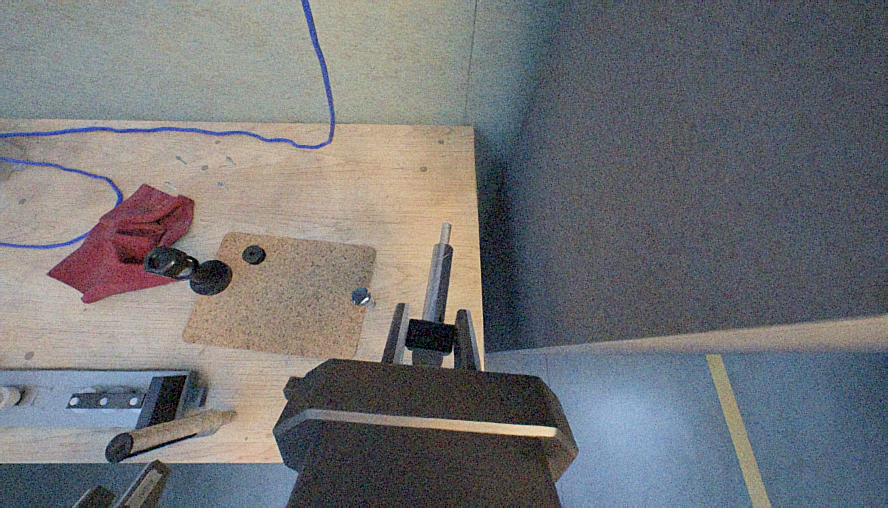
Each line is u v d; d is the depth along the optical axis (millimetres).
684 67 187
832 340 230
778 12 135
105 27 416
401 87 507
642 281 224
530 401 106
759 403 1162
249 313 420
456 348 159
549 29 417
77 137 537
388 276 448
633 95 236
